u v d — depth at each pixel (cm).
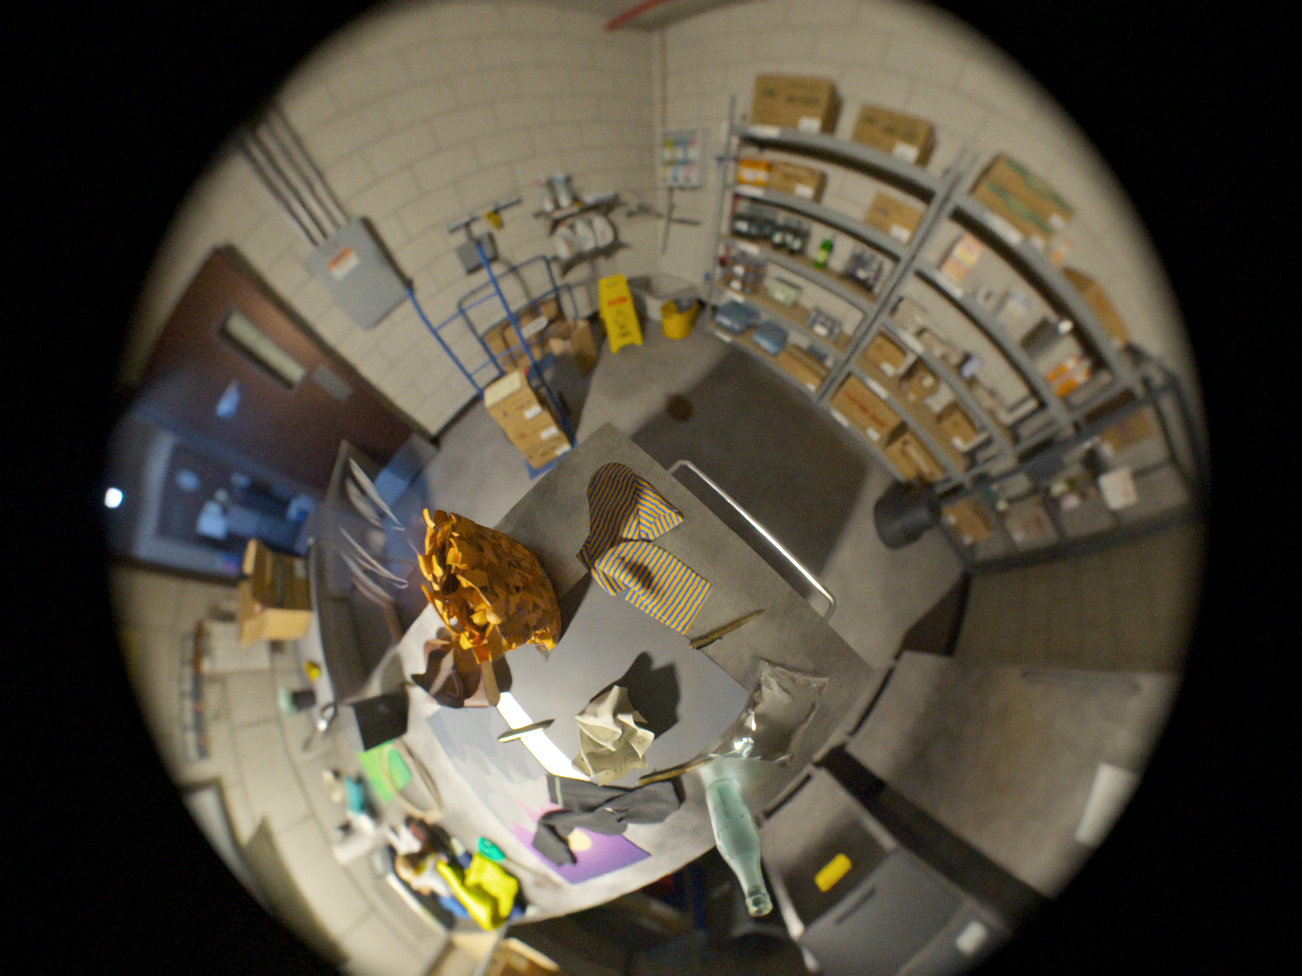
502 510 136.3
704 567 36.4
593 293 180.3
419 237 51.5
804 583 116.2
